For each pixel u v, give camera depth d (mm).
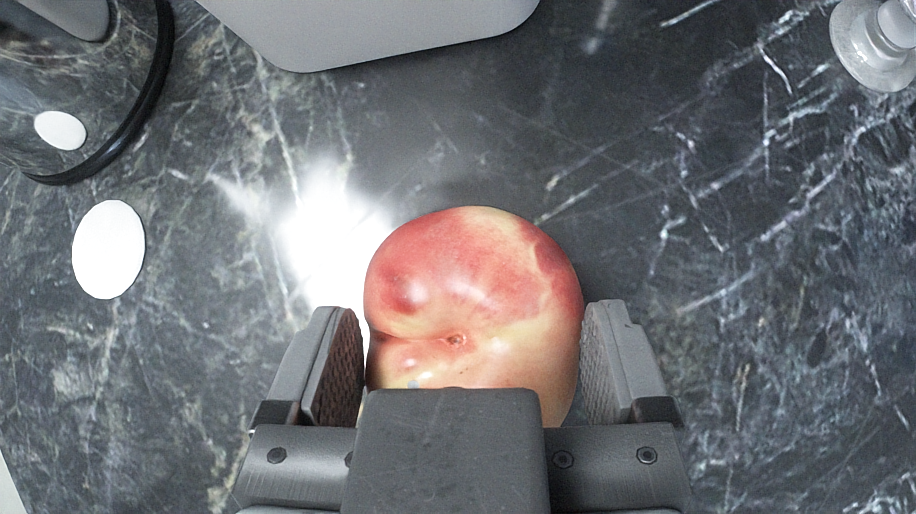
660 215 229
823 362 215
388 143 244
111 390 248
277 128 251
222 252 248
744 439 216
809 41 229
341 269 241
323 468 101
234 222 248
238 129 253
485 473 75
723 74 232
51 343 254
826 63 227
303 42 212
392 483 74
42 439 250
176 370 245
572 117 237
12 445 252
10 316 259
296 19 191
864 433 209
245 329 243
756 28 232
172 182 254
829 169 223
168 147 256
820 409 213
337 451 105
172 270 250
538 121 239
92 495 244
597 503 91
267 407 122
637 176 232
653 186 231
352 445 106
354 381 165
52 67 187
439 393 89
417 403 87
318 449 105
